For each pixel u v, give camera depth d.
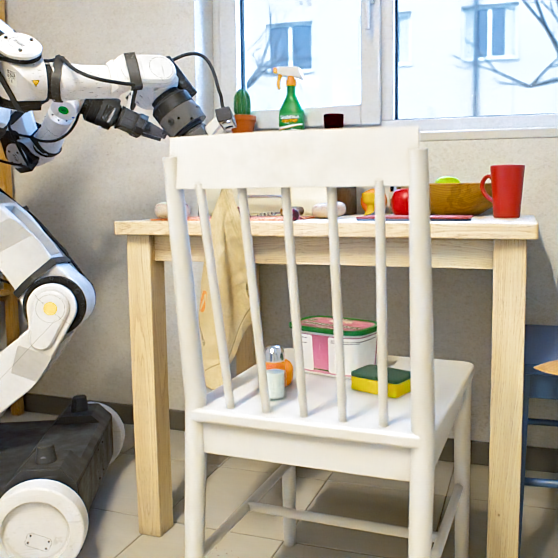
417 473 0.892
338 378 0.928
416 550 0.894
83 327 2.271
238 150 0.889
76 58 2.177
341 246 1.299
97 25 2.140
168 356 2.174
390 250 1.269
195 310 0.990
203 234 0.939
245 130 2.037
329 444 0.948
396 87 2.004
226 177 0.901
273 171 0.870
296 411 0.995
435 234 1.199
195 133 1.289
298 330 0.930
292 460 0.971
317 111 2.036
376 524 1.129
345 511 1.601
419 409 0.883
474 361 1.861
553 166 1.746
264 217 1.455
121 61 1.240
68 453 1.443
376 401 1.042
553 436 1.812
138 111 2.122
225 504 1.642
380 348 0.892
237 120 2.028
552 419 1.809
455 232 1.188
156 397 1.451
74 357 2.295
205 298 1.322
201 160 0.917
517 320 1.187
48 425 1.744
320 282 1.983
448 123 1.938
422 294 0.847
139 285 1.430
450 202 1.555
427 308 0.853
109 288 2.222
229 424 0.990
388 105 1.988
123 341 2.224
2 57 1.128
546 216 1.764
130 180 2.156
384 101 1.991
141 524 1.490
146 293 1.426
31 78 1.159
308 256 1.322
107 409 1.842
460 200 1.547
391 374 1.084
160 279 1.458
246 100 2.036
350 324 1.221
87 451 1.521
